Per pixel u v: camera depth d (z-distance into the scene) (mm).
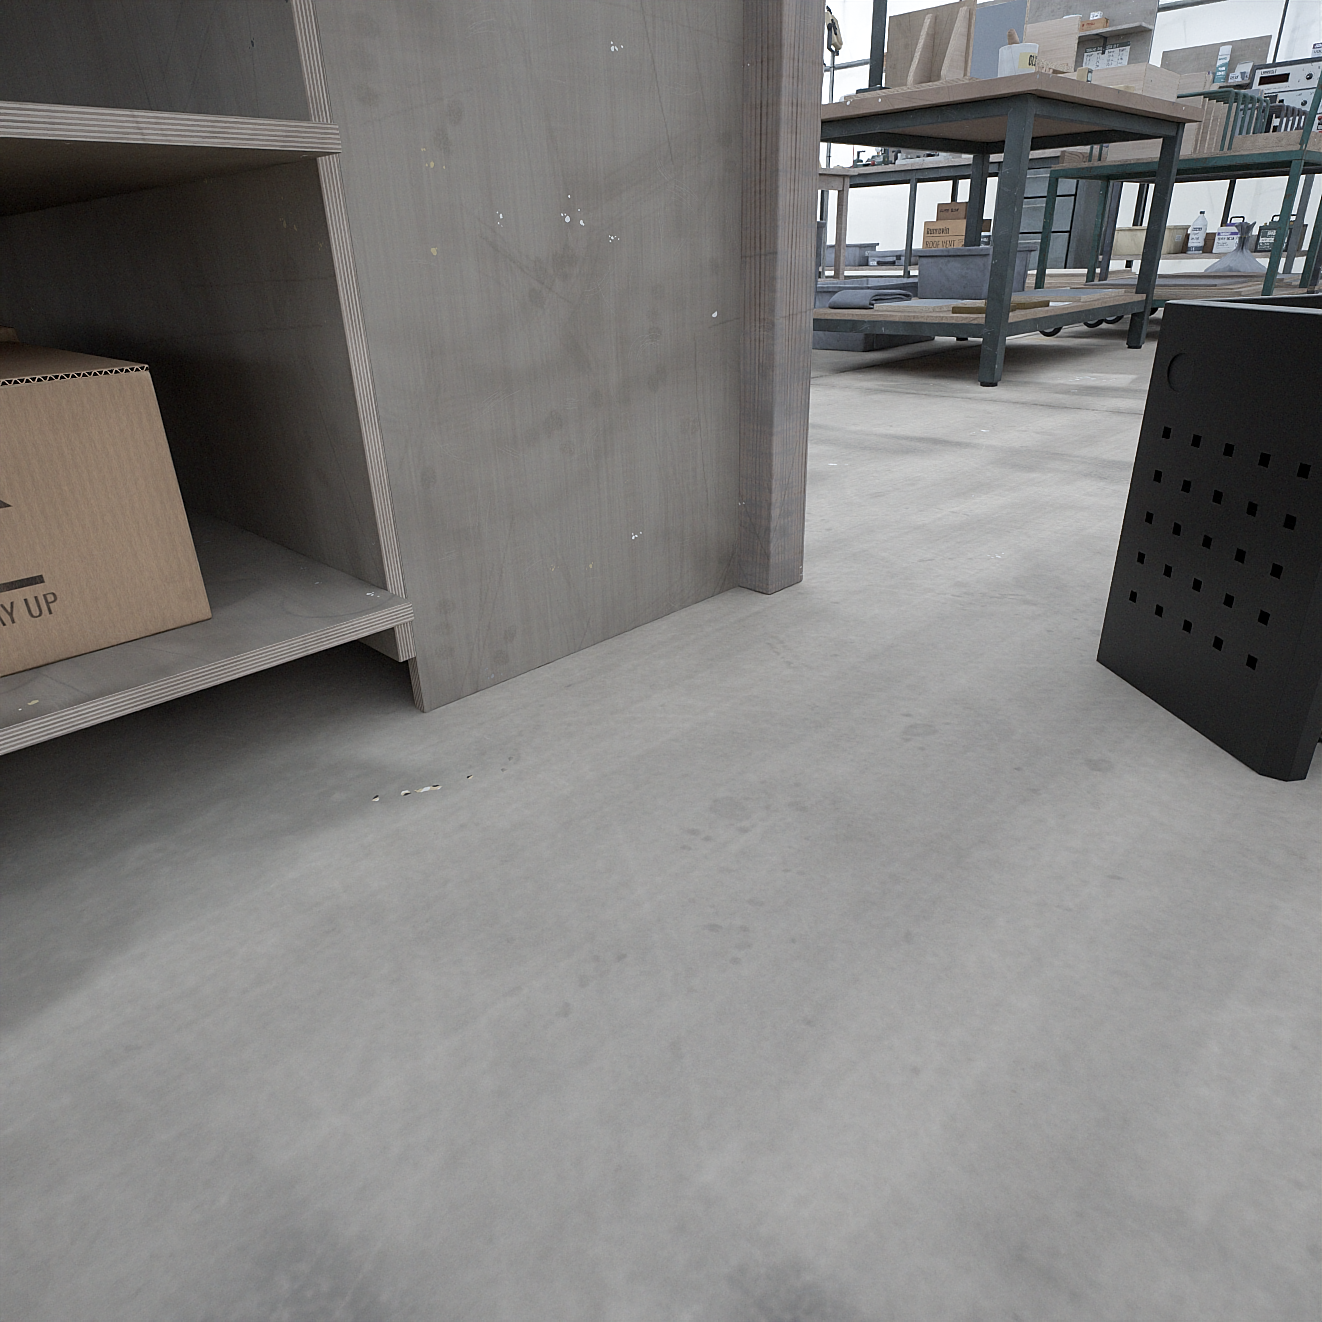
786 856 644
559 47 768
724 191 948
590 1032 505
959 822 675
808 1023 506
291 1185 427
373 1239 402
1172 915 576
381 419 747
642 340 925
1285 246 5458
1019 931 567
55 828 705
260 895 622
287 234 719
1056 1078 468
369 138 678
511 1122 454
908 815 685
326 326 722
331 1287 384
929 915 583
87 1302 382
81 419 640
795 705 853
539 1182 424
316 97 643
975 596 1097
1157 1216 401
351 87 659
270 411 847
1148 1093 458
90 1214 417
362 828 692
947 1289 376
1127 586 861
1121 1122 443
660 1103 461
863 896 602
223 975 554
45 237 1158
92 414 643
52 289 1208
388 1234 404
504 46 733
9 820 717
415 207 718
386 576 790
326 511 831
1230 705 743
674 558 1052
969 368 2988
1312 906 580
